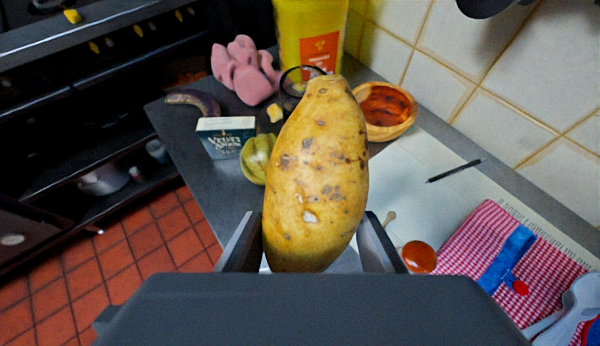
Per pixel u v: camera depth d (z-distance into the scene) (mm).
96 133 1077
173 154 519
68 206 1173
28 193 937
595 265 379
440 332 52
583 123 362
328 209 98
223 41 951
